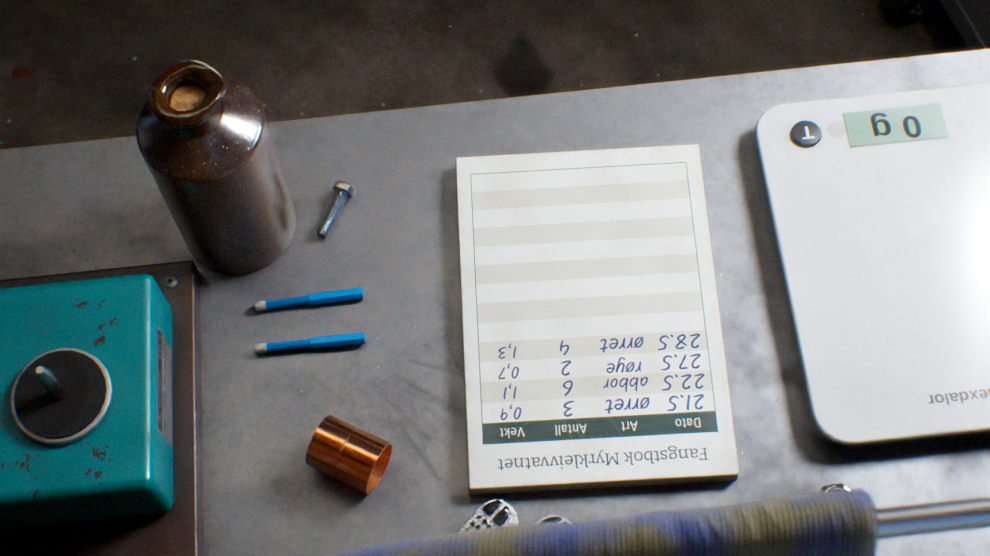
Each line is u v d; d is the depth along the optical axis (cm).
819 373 82.6
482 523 80.2
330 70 198.7
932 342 83.2
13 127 196.4
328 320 86.9
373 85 197.4
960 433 81.1
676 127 91.8
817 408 81.7
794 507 37.9
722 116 92.0
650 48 198.6
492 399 83.2
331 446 80.3
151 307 80.2
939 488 81.4
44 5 204.7
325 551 81.0
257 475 83.0
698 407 82.6
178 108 76.7
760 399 84.0
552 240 87.3
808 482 81.8
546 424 82.4
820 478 81.9
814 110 89.9
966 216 86.5
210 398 85.0
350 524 81.6
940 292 84.5
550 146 91.5
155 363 79.1
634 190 88.6
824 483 81.7
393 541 81.1
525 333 84.8
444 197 90.2
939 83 92.5
